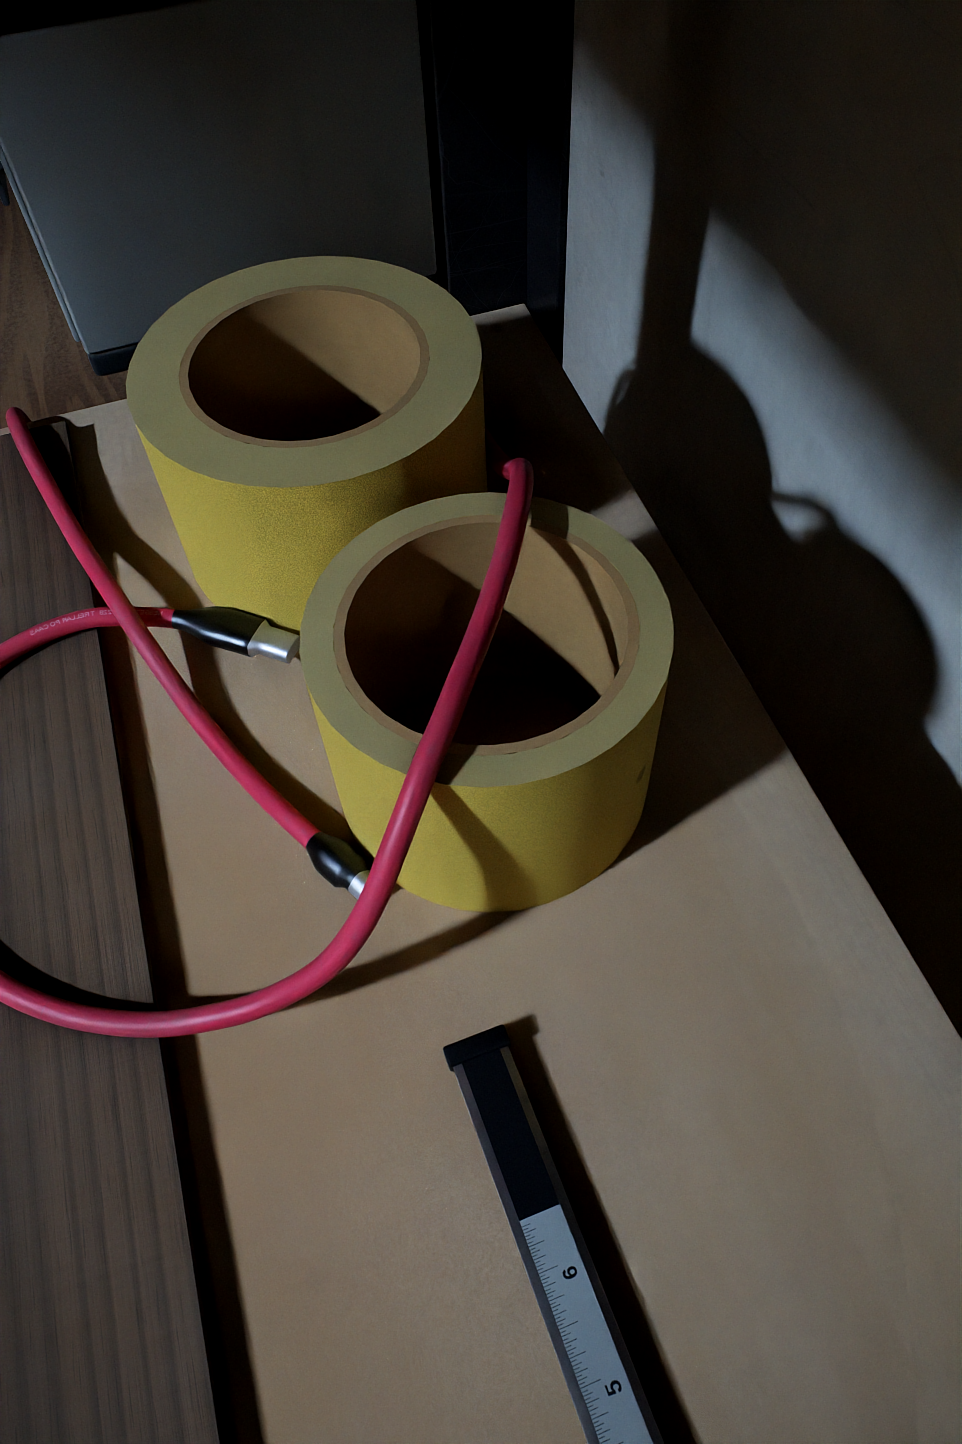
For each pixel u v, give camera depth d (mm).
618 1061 296
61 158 623
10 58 575
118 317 711
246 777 341
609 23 515
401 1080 295
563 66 372
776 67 396
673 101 477
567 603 324
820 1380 253
